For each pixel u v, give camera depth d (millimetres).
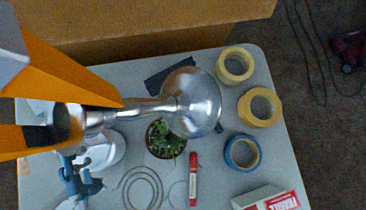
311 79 1485
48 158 532
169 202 535
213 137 583
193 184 532
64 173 298
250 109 611
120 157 514
